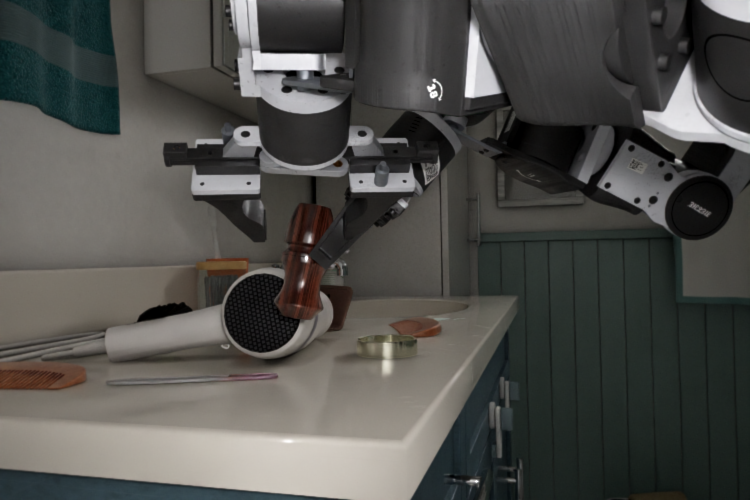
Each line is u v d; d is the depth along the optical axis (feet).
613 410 6.251
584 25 0.647
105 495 1.278
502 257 6.564
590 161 1.727
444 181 5.288
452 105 0.808
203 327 1.991
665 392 6.126
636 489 6.183
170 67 3.278
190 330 1.991
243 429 1.176
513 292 6.528
